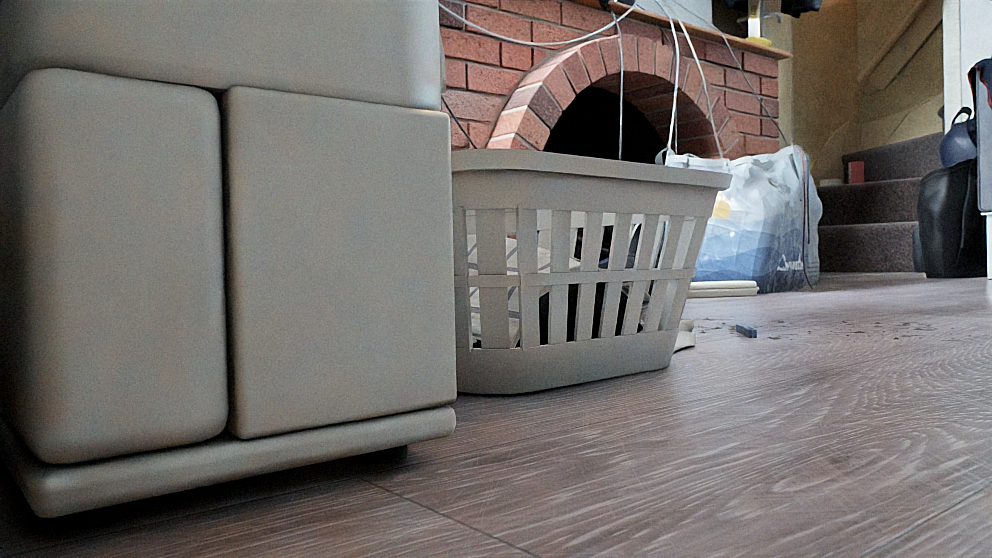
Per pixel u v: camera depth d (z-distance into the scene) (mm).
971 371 590
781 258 1799
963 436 387
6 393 302
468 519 281
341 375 321
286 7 306
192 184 282
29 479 261
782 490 307
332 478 338
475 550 251
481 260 499
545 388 542
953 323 970
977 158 2219
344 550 254
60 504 254
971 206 2376
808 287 2030
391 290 337
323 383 316
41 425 254
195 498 314
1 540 270
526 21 1998
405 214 342
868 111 4292
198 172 284
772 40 3240
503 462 358
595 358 572
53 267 254
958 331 875
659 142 2579
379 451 361
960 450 361
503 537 262
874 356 686
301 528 276
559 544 254
